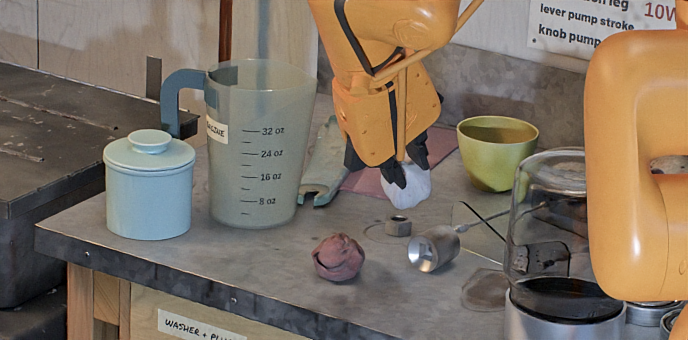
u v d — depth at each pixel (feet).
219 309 7.228
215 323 7.324
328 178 8.030
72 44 9.856
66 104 8.763
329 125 8.641
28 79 9.039
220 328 7.319
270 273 7.282
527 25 8.544
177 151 7.524
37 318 8.068
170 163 7.427
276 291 7.141
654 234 4.973
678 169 7.958
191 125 8.683
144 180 7.404
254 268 7.315
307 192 8.031
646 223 4.971
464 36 8.716
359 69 6.485
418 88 6.734
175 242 7.492
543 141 8.637
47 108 8.667
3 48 10.092
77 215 7.678
